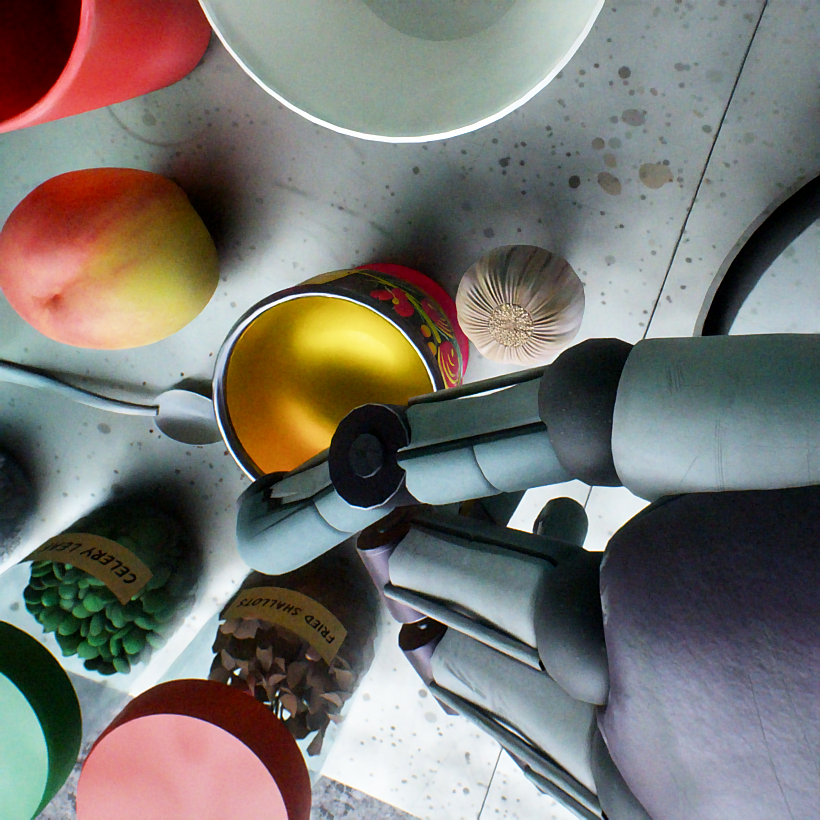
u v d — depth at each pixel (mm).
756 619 83
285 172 365
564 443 110
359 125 281
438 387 291
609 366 111
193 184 374
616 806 99
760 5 315
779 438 91
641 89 329
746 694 83
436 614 122
